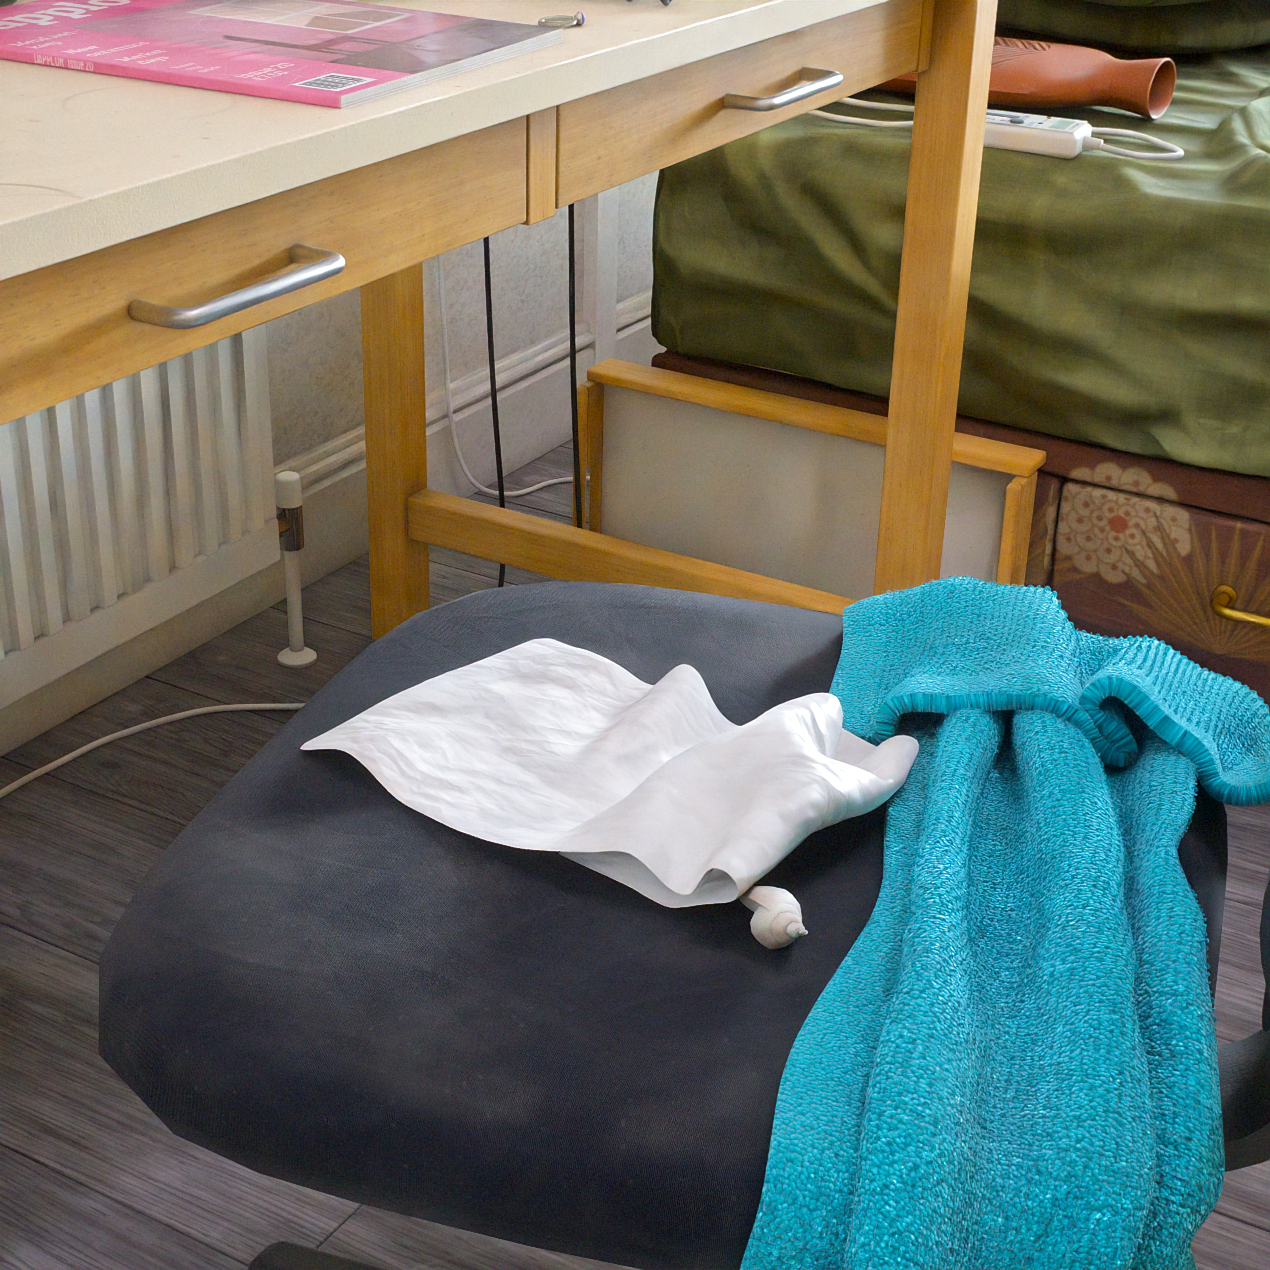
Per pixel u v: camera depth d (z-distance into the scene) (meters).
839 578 1.976
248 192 0.893
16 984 1.594
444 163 1.072
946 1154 0.689
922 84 1.608
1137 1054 0.734
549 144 1.155
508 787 0.907
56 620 1.747
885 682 0.990
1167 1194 0.710
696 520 2.037
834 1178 0.693
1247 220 1.677
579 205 2.586
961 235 1.654
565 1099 0.727
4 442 1.645
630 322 2.739
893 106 1.957
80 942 1.647
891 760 0.898
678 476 2.028
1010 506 1.809
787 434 1.946
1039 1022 0.753
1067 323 1.773
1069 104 1.947
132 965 0.803
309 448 2.226
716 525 2.027
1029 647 0.943
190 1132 0.775
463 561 2.328
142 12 1.150
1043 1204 0.694
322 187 0.990
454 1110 0.729
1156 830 0.839
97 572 1.781
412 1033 0.755
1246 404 1.734
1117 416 1.796
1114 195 1.745
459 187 1.090
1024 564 1.872
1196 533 1.809
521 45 1.099
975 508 1.873
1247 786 0.889
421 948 0.800
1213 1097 0.739
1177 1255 0.709
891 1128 0.694
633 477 2.056
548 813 0.892
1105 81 1.948
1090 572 1.876
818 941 0.812
